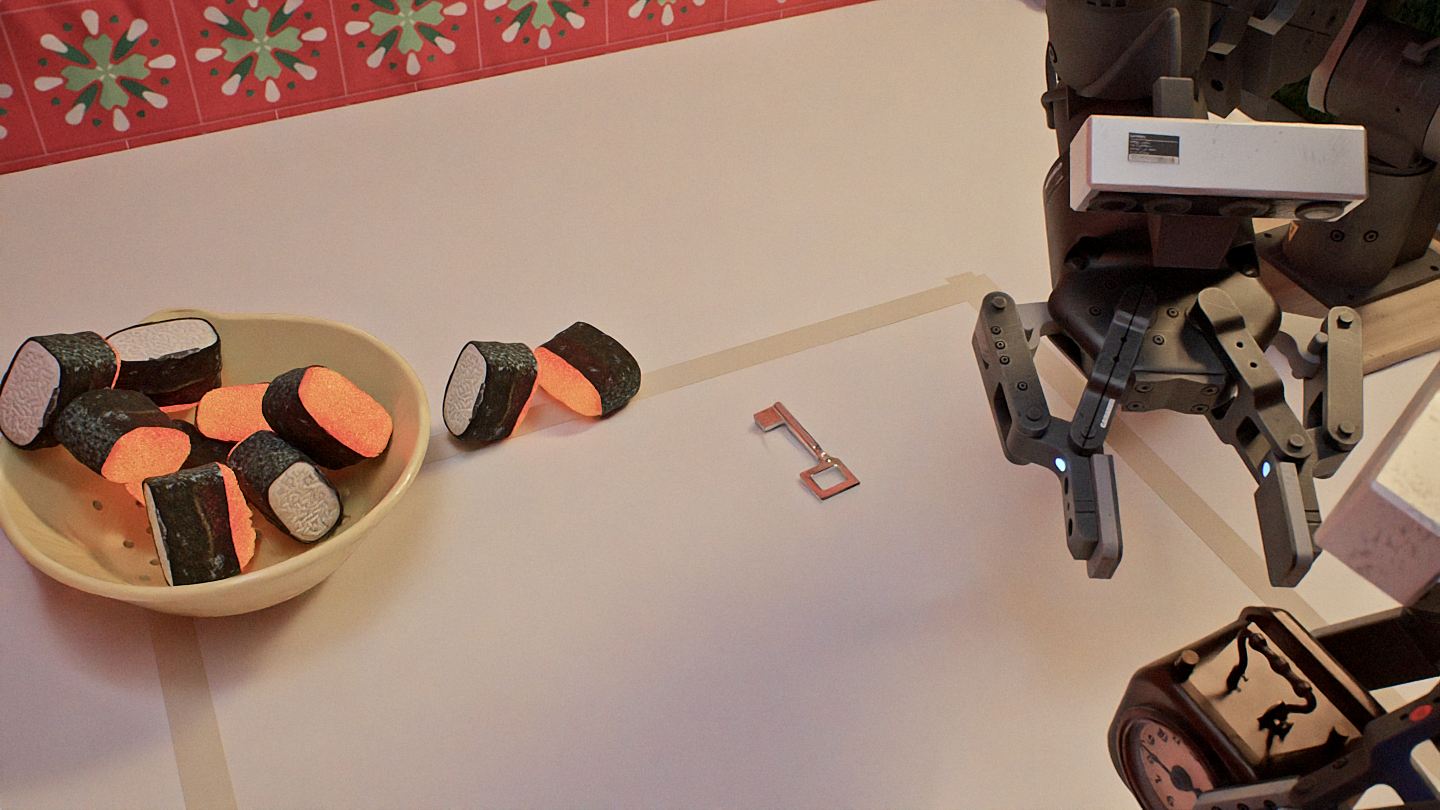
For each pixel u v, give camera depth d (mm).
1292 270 844
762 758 593
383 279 836
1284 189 441
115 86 905
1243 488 725
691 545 683
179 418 690
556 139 961
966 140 977
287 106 967
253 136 952
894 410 762
